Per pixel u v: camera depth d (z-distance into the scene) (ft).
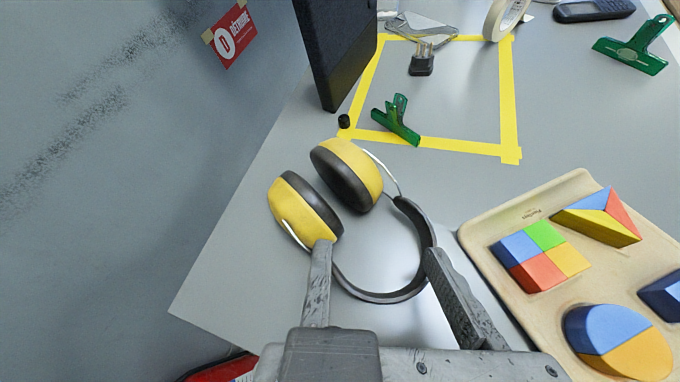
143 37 1.487
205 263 0.909
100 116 1.363
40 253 1.233
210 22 1.910
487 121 1.033
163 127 1.723
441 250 0.549
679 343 0.539
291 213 0.674
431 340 0.672
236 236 0.946
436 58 1.311
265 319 0.772
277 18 2.695
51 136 1.189
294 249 0.879
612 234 0.646
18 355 1.221
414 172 0.962
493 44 1.294
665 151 0.836
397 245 0.824
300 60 3.358
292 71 3.218
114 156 1.469
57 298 1.334
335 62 1.045
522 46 1.247
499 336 0.360
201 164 2.108
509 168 0.903
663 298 0.550
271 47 2.699
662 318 0.569
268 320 0.769
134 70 1.478
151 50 1.546
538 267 0.619
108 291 1.584
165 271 1.972
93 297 1.506
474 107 1.086
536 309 0.633
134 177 1.603
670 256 0.636
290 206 0.677
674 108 0.916
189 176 2.015
